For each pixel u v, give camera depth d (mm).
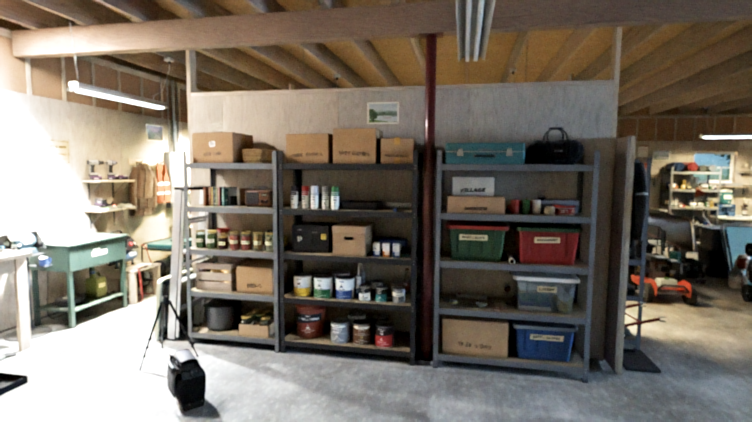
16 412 2907
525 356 3534
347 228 3694
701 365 3711
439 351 3668
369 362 3715
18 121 4430
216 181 4386
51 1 3769
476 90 3808
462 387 3296
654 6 3194
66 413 2900
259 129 4246
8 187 4347
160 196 6354
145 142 6194
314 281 3845
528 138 3756
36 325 4517
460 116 3854
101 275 5311
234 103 4275
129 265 5533
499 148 3378
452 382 3373
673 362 3765
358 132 3620
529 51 5749
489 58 6116
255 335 3958
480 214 3441
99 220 5446
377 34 3615
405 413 2934
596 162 3236
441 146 3909
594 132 3647
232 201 4181
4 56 4297
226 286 4009
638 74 6138
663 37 5115
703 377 3491
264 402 3059
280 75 7088
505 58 6109
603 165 3655
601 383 3377
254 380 3379
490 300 3803
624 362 3689
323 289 3801
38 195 4658
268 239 3880
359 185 4092
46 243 4422
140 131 6093
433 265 4016
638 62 6149
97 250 4700
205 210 3925
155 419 2839
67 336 4238
